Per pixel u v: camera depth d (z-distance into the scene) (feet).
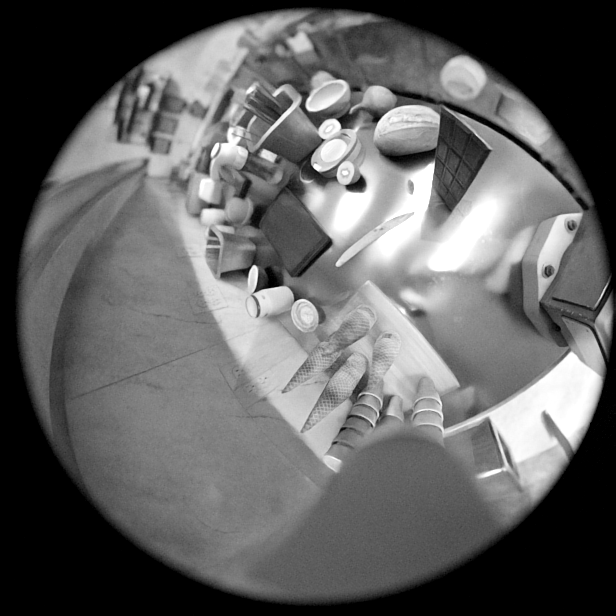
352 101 0.586
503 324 0.501
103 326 0.496
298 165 1.068
